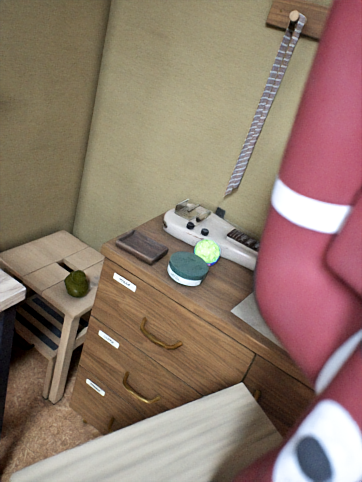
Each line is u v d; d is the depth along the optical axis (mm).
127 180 1395
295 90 1022
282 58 988
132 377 1051
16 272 1246
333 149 350
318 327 381
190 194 1278
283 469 326
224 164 1185
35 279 1237
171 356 953
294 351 409
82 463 531
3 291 728
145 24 1180
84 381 1169
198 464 574
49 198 1400
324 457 288
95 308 1045
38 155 1256
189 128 1208
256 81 1065
